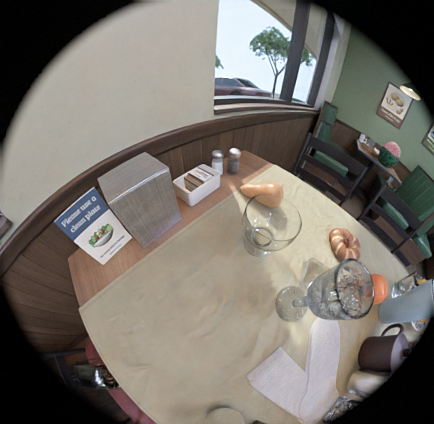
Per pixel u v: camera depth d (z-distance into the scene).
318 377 0.122
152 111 0.282
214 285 0.250
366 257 0.287
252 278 0.262
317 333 0.183
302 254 0.296
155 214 0.260
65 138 0.159
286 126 0.885
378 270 0.257
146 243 0.283
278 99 0.786
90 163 0.241
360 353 0.129
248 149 0.727
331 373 0.121
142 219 0.239
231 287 0.250
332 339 0.169
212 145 0.523
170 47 0.178
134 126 0.275
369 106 1.063
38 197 0.157
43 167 0.144
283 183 0.452
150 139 0.324
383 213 0.470
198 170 0.378
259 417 0.083
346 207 1.497
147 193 0.218
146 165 0.224
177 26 0.137
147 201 0.227
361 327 0.172
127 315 0.194
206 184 0.356
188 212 0.354
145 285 0.236
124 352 0.147
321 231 0.339
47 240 0.207
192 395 0.116
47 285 0.228
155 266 0.263
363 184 1.844
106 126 0.222
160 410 0.084
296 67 0.595
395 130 0.922
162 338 0.180
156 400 0.097
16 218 0.112
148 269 0.257
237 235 0.321
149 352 0.159
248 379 0.141
